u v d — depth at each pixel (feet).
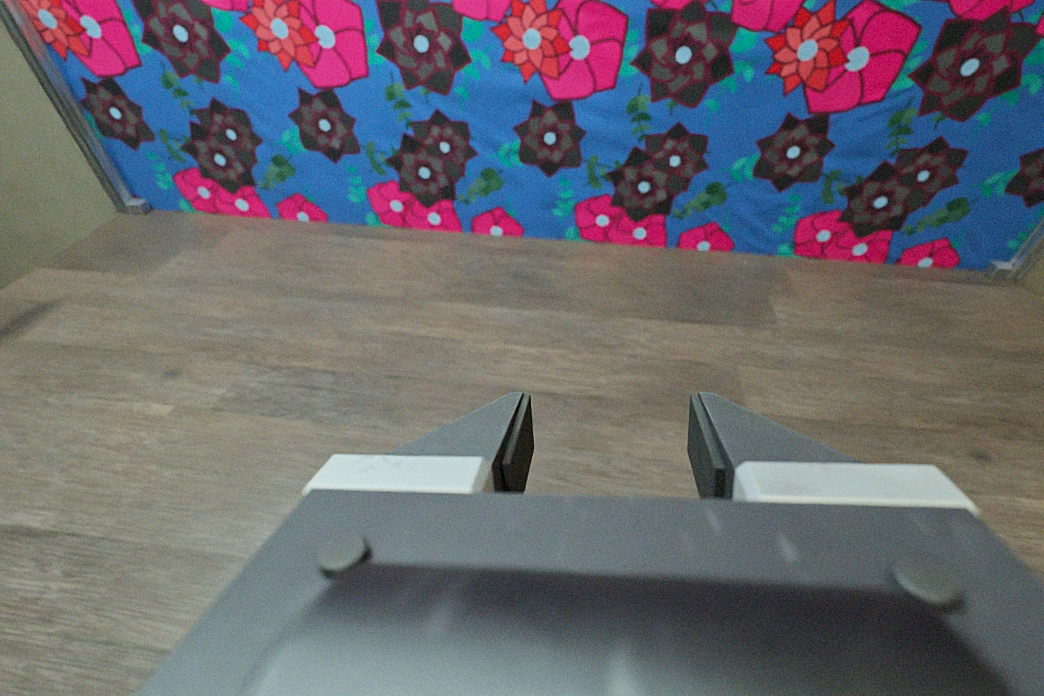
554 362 2.574
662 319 2.842
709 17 2.508
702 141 2.915
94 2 2.810
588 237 3.433
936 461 2.153
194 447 2.161
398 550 0.209
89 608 1.679
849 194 3.018
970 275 3.206
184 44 2.903
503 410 0.401
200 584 1.740
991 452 2.191
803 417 2.324
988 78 2.538
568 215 3.339
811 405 2.379
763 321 2.839
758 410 2.353
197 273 3.122
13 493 1.990
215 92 3.071
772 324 2.820
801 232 3.219
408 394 2.401
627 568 0.193
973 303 2.987
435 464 0.298
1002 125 2.672
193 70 2.997
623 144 2.982
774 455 0.311
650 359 2.599
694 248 3.390
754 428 0.348
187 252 3.297
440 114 2.994
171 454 2.134
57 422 2.252
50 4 2.845
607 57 2.683
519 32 2.654
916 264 3.271
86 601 1.695
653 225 3.313
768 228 3.228
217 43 2.877
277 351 2.611
